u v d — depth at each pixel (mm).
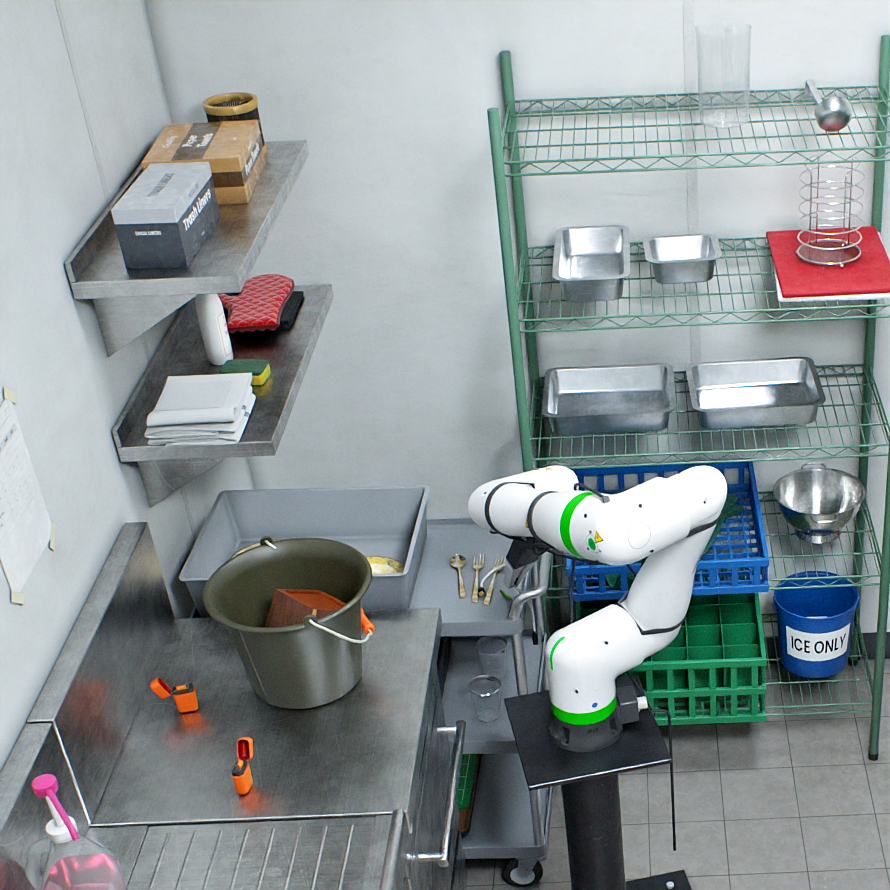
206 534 3397
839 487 3973
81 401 2874
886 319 3852
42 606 2651
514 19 3393
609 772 2989
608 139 3559
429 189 3619
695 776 4101
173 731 2908
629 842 3901
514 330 3345
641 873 3809
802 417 3628
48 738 2528
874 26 3423
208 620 3209
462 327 3834
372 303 3788
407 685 3002
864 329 3867
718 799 4023
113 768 2825
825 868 3802
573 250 3625
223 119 3313
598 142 3563
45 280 2726
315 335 3484
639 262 3586
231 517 3559
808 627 3998
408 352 3871
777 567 4299
